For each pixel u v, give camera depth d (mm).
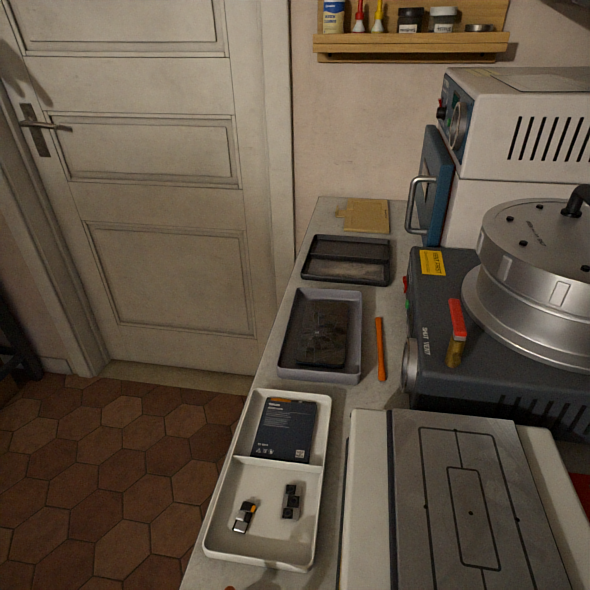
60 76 1166
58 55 1135
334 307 668
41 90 1198
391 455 374
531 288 421
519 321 460
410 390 477
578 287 389
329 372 536
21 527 1255
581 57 861
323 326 629
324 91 980
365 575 297
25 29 1123
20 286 1536
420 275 593
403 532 310
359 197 1117
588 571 299
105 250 1509
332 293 702
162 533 1233
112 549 1198
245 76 1084
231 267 1458
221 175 1264
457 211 661
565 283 393
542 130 573
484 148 600
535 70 771
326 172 1093
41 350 1738
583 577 296
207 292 1543
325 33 861
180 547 1200
